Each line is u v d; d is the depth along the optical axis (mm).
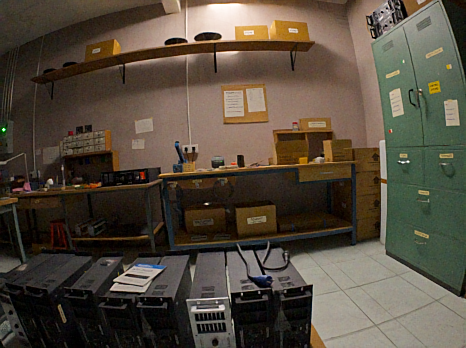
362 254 2323
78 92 2944
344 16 3173
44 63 2840
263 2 3068
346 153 2549
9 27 2119
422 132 1604
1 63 2718
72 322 931
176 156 3125
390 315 1273
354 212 2576
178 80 3061
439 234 1467
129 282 978
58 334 819
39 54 2814
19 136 2881
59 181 3001
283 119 3202
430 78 1408
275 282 988
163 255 2755
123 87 3003
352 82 3246
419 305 1277
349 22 3162
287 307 882
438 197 1484
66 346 825
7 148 2744
